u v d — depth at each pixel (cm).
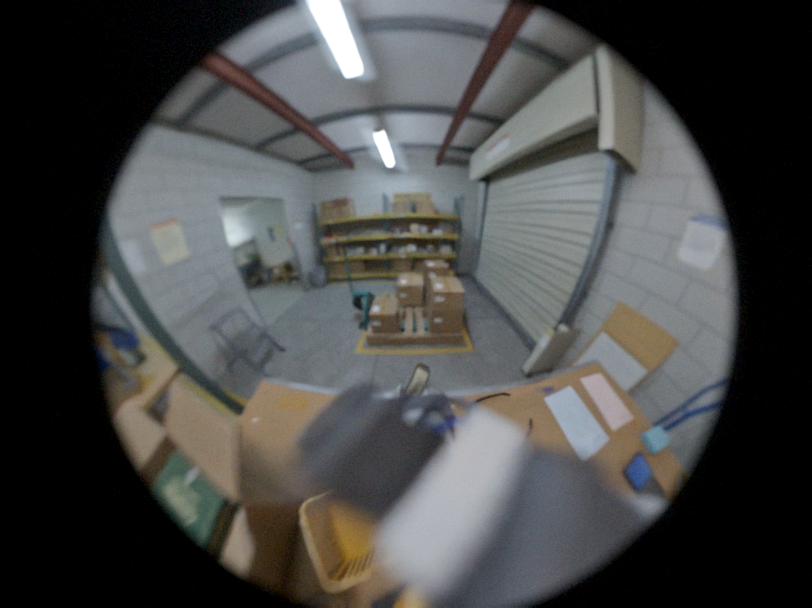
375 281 352.6
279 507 8.5
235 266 131.2
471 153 215.8
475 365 147.6
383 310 165.3
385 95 87.5
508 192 188.2
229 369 112.4
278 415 28.4
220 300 111.8
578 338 102.2
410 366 149.3
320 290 313.8
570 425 24.3
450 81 66.9
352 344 174.5
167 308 48.6
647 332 40.3
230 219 273.9
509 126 100.4
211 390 23.3
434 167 274.1
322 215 278.3
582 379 35.0
